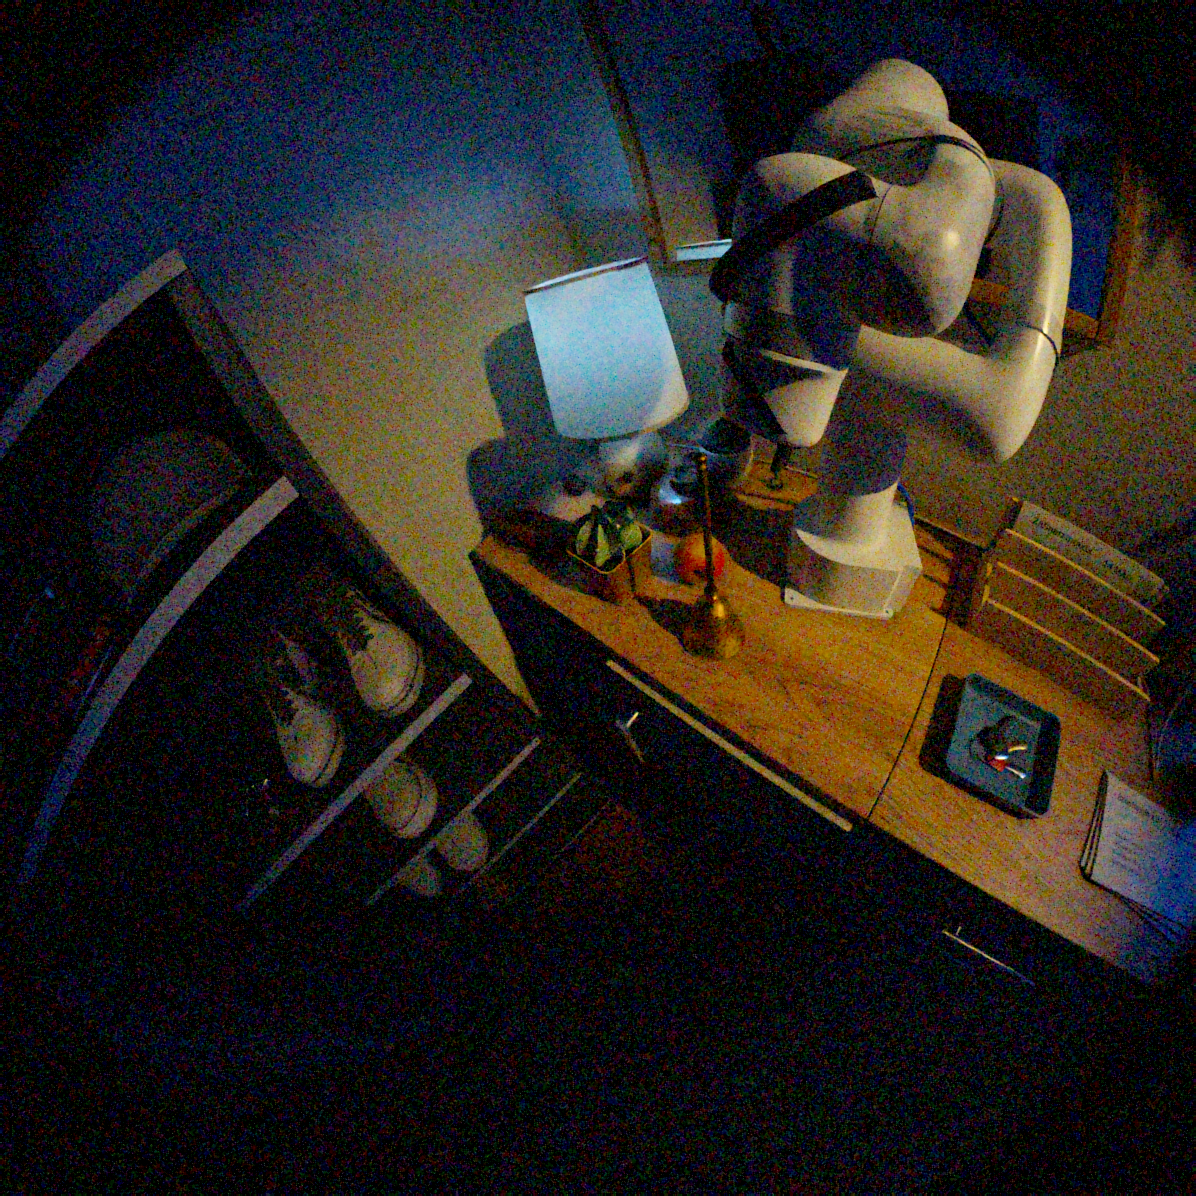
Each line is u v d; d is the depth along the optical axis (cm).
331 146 20.6
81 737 10.8
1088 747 17.2
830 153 9.9
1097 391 14.9
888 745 27.5
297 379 35.9
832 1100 31.8
